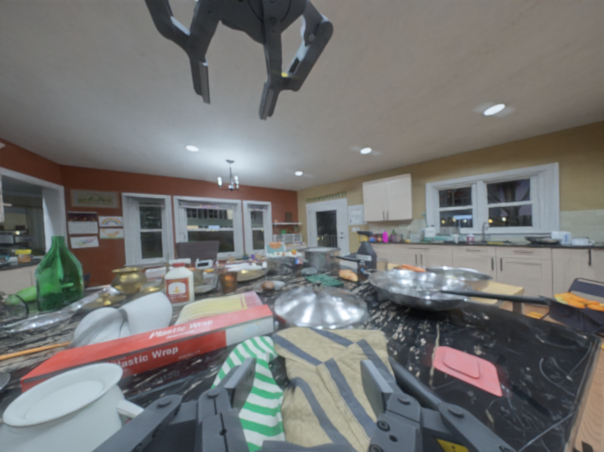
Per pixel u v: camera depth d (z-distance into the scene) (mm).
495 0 808
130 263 2848
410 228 2897
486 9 841
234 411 62
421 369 236
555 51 1053
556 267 1640
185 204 3203
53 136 1800
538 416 175
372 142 2097
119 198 2798
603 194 1788
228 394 81
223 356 271
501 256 1861
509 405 186
